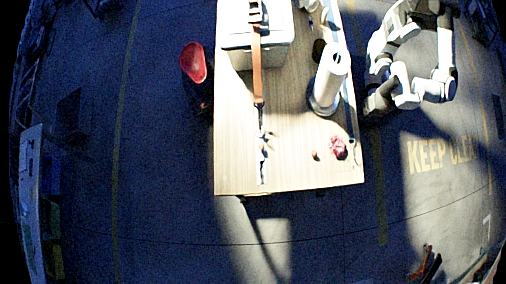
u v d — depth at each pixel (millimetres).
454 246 1626
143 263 1747
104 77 2136
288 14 966
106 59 2185
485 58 2077
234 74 1170
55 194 1476
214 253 1762
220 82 1164
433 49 2076
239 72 1171
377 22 2139
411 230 1716
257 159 1080
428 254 1566
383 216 1761
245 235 1784
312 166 1066
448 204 1726
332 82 896
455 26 2167
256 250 1758
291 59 1176
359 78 1828
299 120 1111
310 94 1106
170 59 2119
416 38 2102
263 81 1156
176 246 1777
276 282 1702
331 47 865
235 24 960
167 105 2023
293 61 1173
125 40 2215
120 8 2288
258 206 1826
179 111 2006
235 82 1161
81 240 1781
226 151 1094
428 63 2037
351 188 1823
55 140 1344
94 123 2031
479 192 1703
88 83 2142
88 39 2288
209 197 1851
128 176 1906
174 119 1993
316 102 1097
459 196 1729
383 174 1831
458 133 1865
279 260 1736
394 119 1924
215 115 1131
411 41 2093
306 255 1735
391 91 737
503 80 2005
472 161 1788
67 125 2046
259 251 1756
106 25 2299
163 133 1972
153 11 2268
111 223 1820
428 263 1632
